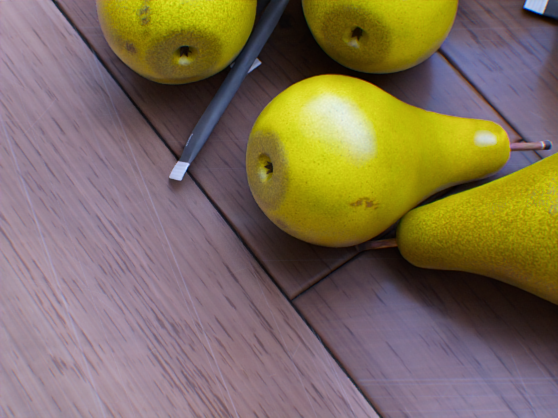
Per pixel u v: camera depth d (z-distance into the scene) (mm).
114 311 459
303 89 428
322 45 478
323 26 467
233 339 452
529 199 414
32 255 471
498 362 443
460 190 478
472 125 462
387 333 450
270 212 433
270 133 425
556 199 408
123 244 472
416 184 434
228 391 442
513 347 446
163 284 463
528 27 514
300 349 449
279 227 439
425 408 436
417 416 435
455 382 440
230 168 486
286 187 419
